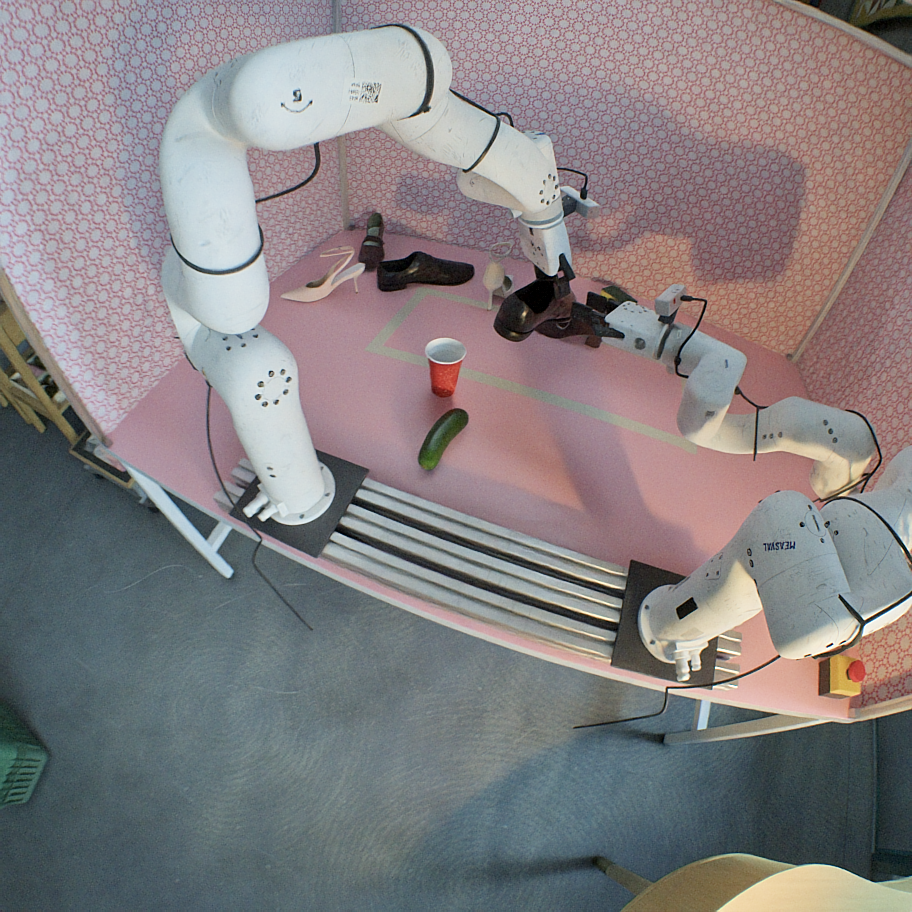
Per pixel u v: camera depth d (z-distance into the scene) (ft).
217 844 2.604
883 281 2.190
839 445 1.429
